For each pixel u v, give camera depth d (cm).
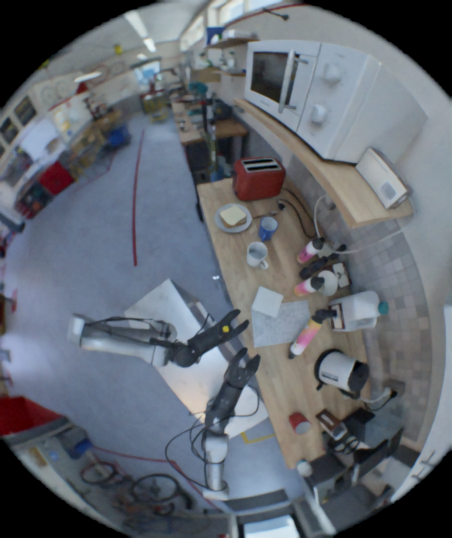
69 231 186.2
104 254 172.9
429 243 23.0
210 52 65.6
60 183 199.2
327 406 52.5
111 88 175.6
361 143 18.6
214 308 157.0
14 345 109.8
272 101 25.9
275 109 27.2
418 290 30.1
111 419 110.8
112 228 184.0
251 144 119.8
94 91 146.2
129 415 116.7
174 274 166.3
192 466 96.6
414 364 28.4
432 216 19.2
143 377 133.8
